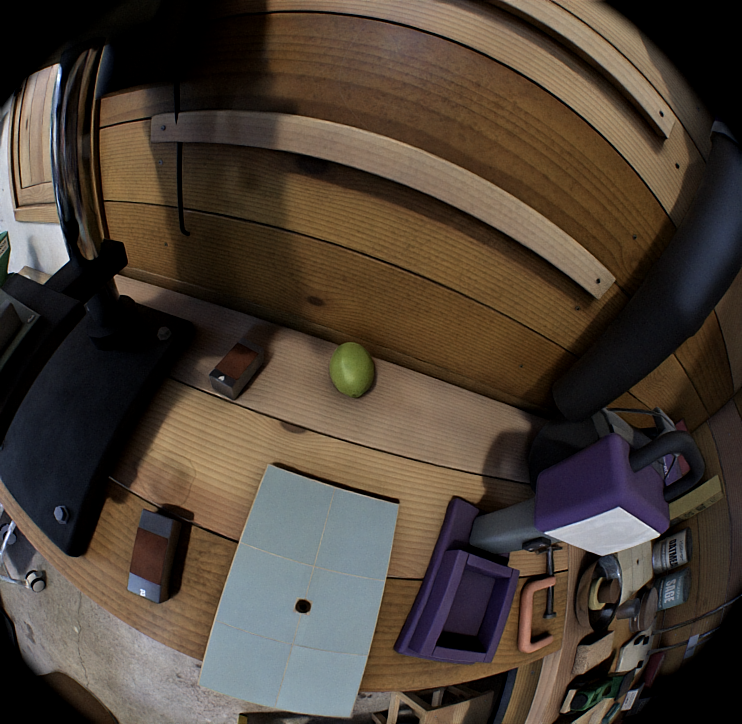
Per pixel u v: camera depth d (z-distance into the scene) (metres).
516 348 0.370
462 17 0.079
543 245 0.229
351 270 0.330
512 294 0.308
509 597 0.204
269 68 0.146
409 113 0.179
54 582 0.369
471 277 0.305
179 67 0.110
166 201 0.272
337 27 0.108
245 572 0.192
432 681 0.161
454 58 0.122
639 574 0.258
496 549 0.241
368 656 0.177
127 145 0.194
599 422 0.271
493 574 0.225
